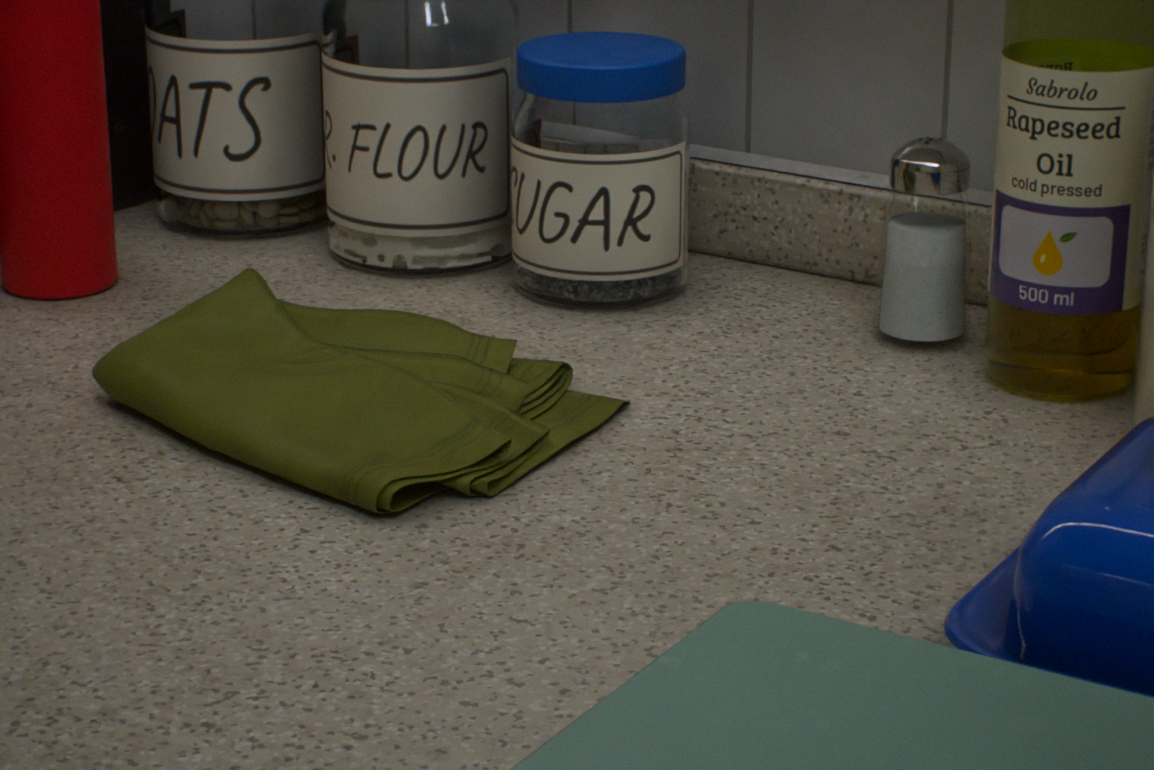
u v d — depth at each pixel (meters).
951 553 0.844
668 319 1.083
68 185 1.089
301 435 0.906
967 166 1.025
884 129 1.110
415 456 0.895
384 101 1.110
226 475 0.910
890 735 0.657
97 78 1.088
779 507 0.882
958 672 0.692
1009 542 0.853
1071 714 0.668
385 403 0.924
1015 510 0.880
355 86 1.114
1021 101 0.954
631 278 1.087
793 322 1.079
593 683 0.751
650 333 1.065
